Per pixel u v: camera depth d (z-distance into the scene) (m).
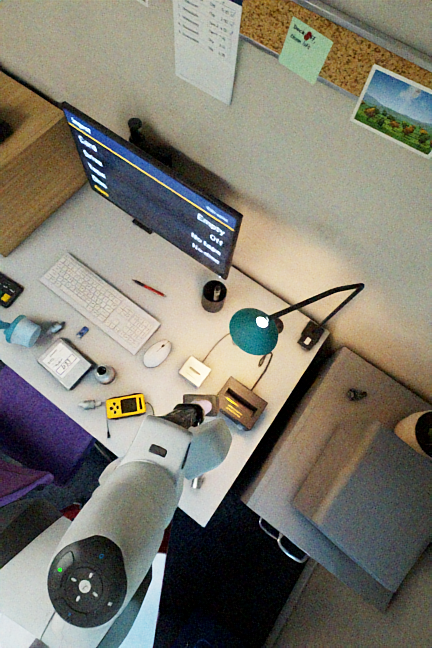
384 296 0.985
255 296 1.319
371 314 1.084
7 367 1.451
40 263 1.319
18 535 0.372
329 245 0.962
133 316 1.252
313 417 1.214
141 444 0.446
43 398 1.427
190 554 1.673
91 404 1.134
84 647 0.342
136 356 1.222
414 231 0.766
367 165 0.714
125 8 0.776
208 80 0.772
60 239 1.356
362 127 0.661
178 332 1.258
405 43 0.526
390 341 1.133
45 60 1.098
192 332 1.261
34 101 1.180
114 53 0.899
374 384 1.263
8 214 1.214
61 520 0.409
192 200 0.887
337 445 1.081
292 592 1.630
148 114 1.000
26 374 1.183
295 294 1.265
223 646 1.353
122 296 1.273
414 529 0.887
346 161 0.736
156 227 1.135
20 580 0.355
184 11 0.683
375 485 0.914
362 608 1.194
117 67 0.931
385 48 0.533
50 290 1.286
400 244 0.815
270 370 1.230
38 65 1.142
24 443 1.368
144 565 0.331
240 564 1.670
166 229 1.103
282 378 1.222
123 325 1.242
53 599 0.309
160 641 1.560
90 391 1.175
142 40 0.815
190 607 1.606
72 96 1.160
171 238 1.130
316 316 1.294
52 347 1.191
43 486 1.206
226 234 0.913
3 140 1.118
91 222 1.388
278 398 1.199
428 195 0.685
